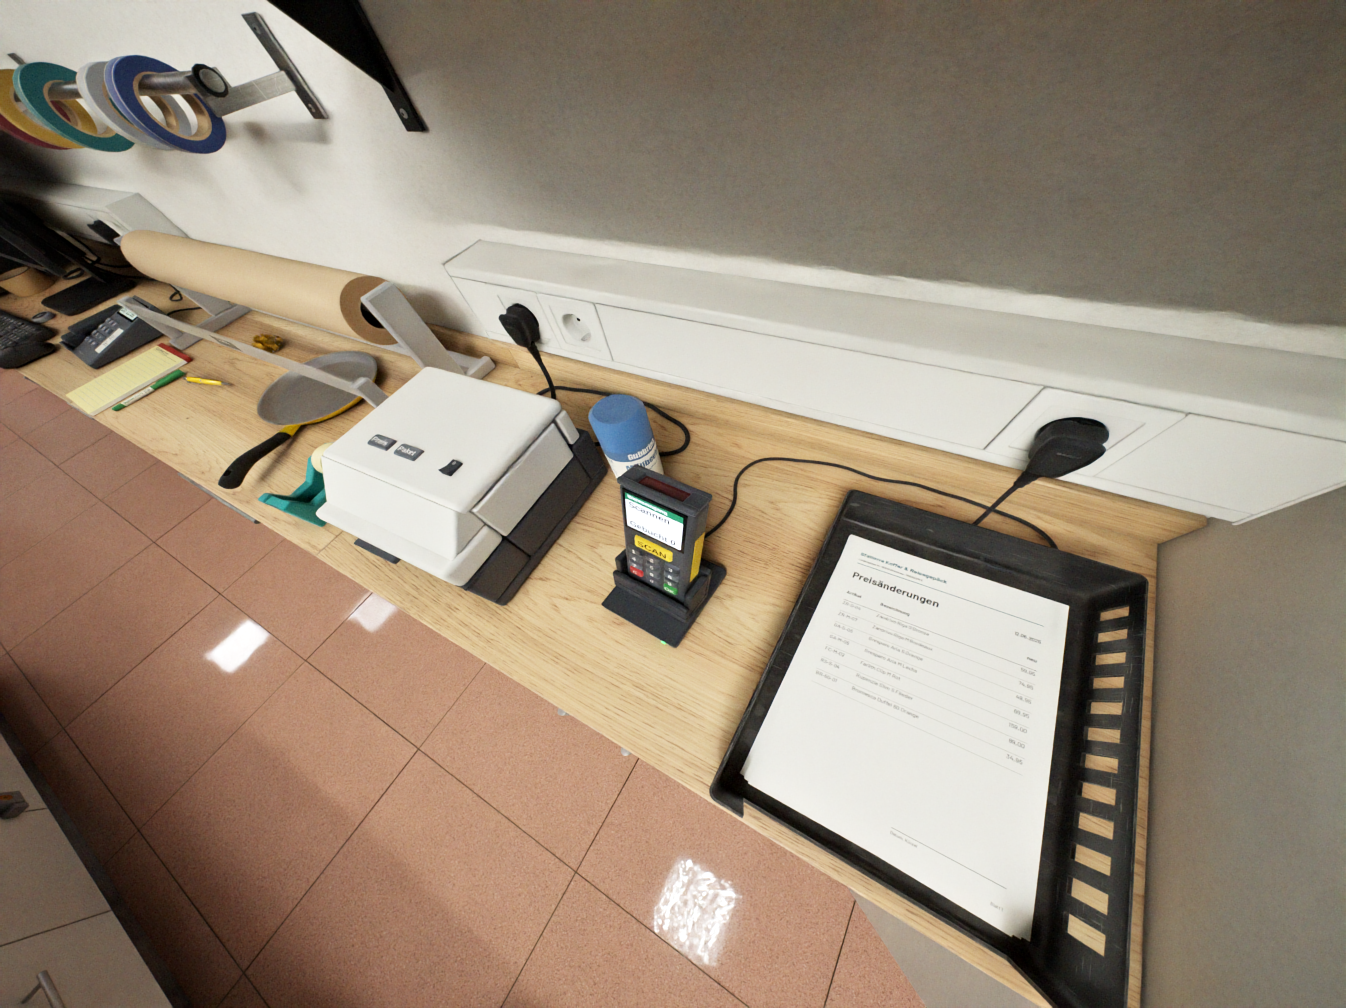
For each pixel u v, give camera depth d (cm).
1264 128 20.0
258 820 116.3
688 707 39.4
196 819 118.4
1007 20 20.6
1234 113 20.0
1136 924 28.5
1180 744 31.8
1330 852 22.2
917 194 28.1
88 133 53.2
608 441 40.2
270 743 127.5
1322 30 17.4
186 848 114.7
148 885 111.0
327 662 139.8
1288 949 22.0
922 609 40.8
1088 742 32.3
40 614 166.6
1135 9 18.9
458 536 36.6
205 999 97.1
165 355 89.4
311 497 58.8
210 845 114.3
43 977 81.0
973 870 30.4
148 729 134.7
